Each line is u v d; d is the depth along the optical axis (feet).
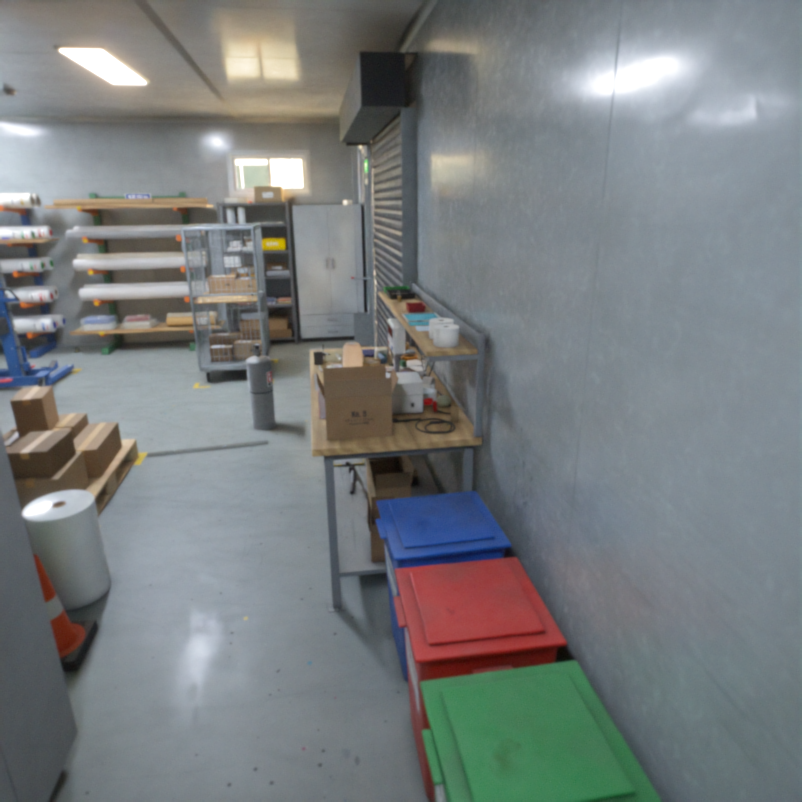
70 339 26.141
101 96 18.908
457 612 5.812
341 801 6.163
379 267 18.902
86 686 7.677
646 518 4.330
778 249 2.960
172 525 11.490
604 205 4.671
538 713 4.660
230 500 12.426
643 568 4.412
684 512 3.866
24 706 5.609
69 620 8.901
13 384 19.952
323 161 25.260
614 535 4.828
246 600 9.296
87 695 7.536
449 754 4.368
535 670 5.136
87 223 24.713
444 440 8.294
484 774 4.171
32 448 10.721
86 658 8.151
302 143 24.909
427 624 5.653
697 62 3.480
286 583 9.697
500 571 6.444
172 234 23.610
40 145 23.541
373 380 8.109
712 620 3.647
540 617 5.785
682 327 3.771
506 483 7.609
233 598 9.347
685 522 3.862
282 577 9.854
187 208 24.992
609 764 4.232
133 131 23.854
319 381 8.397
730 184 3.269
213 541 10.929
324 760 6.617
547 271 5.878
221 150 24.547
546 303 5.951
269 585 9.652
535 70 5.879
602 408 4.904
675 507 3.963
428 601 5.977
